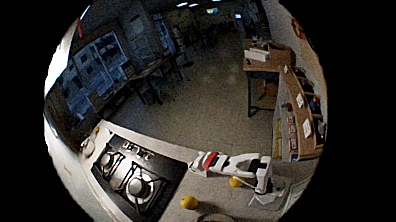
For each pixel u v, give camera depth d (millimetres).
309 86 494
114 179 559
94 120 3023
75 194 201
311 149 271
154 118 2354
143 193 449
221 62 3342
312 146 276
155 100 2801
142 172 562
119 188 459
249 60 1231
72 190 203
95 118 3056
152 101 2729
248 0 3914
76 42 1890
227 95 2155
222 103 2043
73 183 288
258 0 3972
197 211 354
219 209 335
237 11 6196
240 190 366
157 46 3382
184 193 434
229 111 1855
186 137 1762
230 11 6472
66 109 2082
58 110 1196
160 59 2750
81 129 1674
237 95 2064
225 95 2173
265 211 237
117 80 3461
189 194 424
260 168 201
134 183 486
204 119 1911
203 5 6926
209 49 4766
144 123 2341
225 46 4558
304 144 321
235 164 272
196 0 4725
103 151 754
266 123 1435
